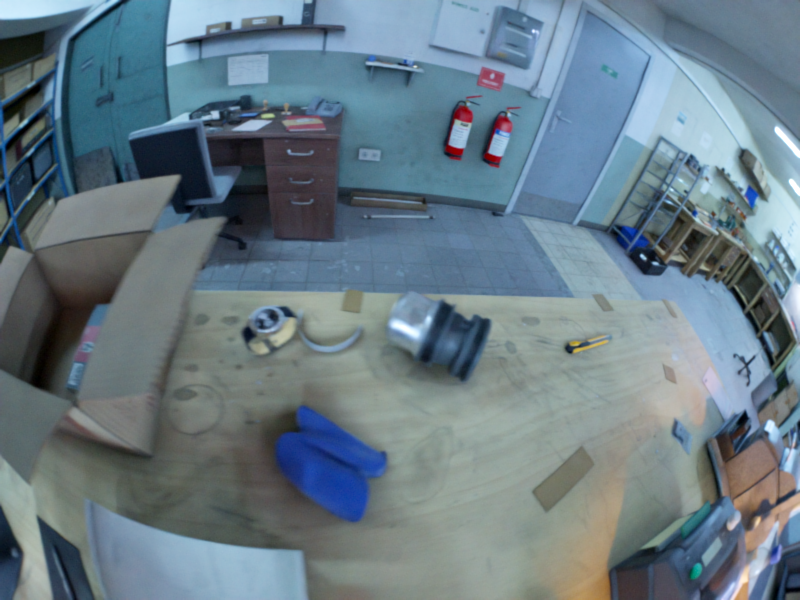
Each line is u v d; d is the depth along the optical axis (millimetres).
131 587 81
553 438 348
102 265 276
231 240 1773
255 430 294
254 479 258
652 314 593
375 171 2239
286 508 246
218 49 1280
